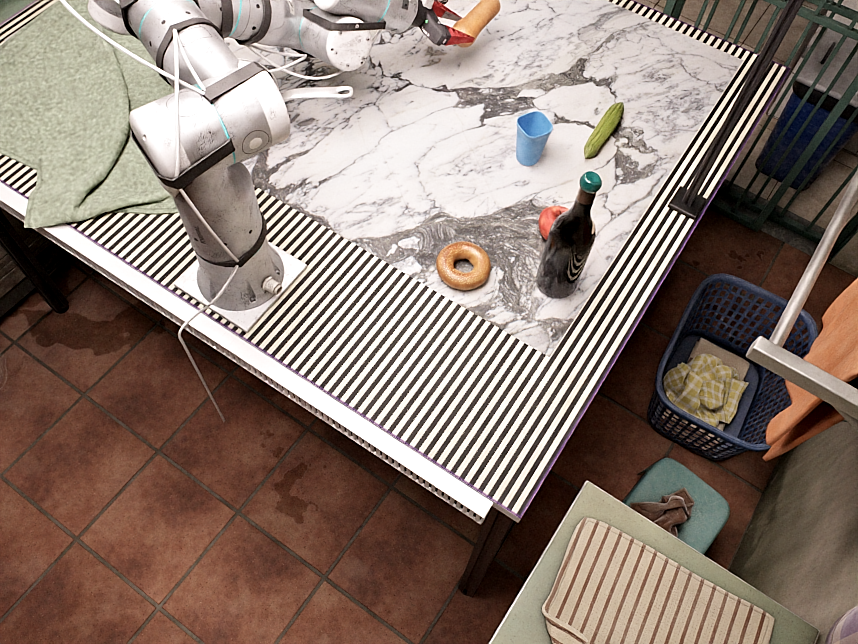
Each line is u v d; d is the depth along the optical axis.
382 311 1.355
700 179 1.436
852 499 1.472
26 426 2.106
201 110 1.000
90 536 1.963
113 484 2.034
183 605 1.887
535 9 1.795
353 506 2.033
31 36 1.667
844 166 2.741
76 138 1.524
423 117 1.601
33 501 2.004
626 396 2.234
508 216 1.476
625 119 1.624
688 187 1.535
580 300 1.385
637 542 1.292
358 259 1.410
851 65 2.358
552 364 1.316
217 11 1.330
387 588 1.929
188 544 1.963
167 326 2.285
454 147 1.561
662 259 1.441
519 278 1.403
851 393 0.932
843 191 2.680
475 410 1.265
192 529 1.983
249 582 1.922
